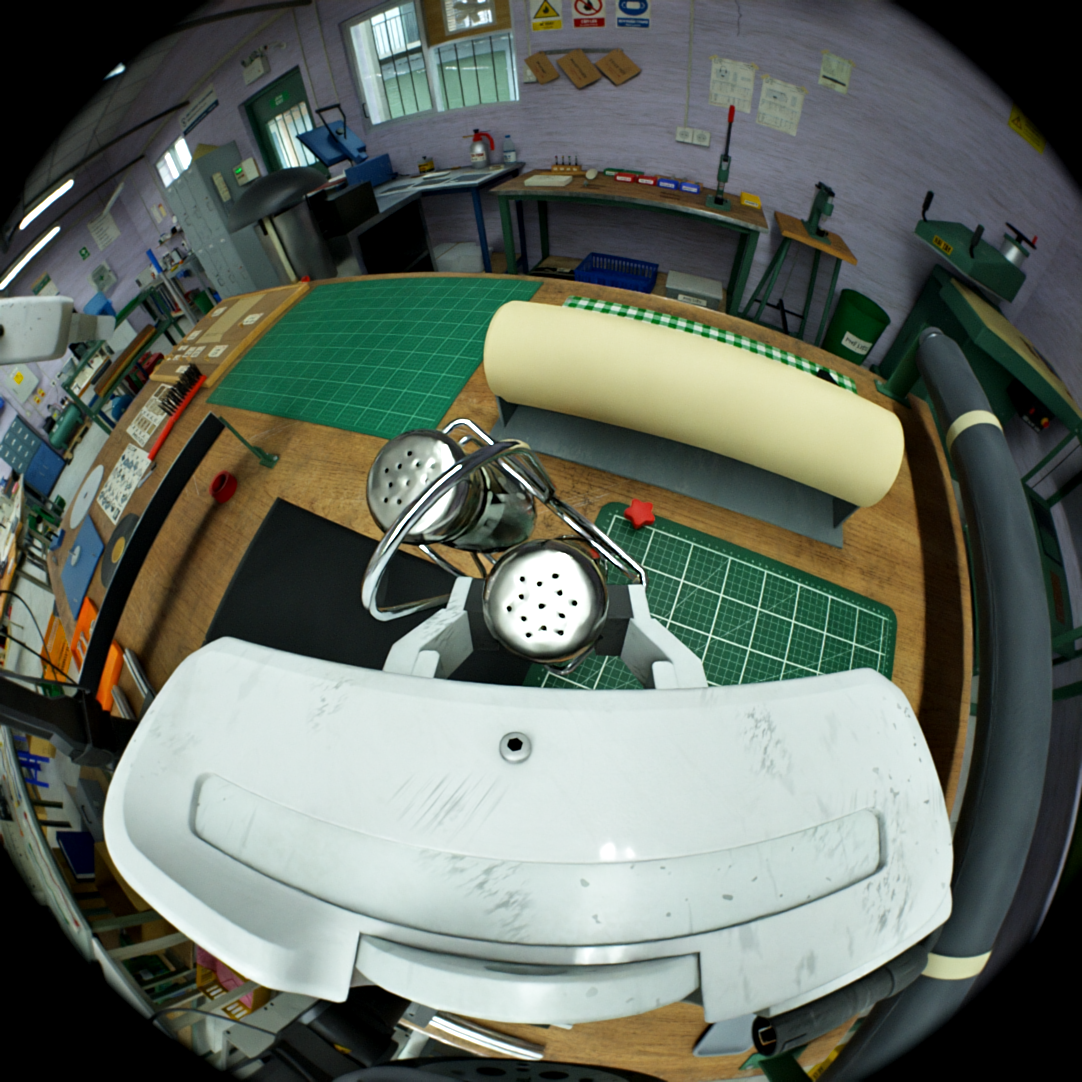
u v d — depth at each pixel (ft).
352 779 0.184
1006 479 0.769
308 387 2.070
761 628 1.286
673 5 1.559
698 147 3.969
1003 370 2.675
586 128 4.256
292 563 1.515
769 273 5.263
